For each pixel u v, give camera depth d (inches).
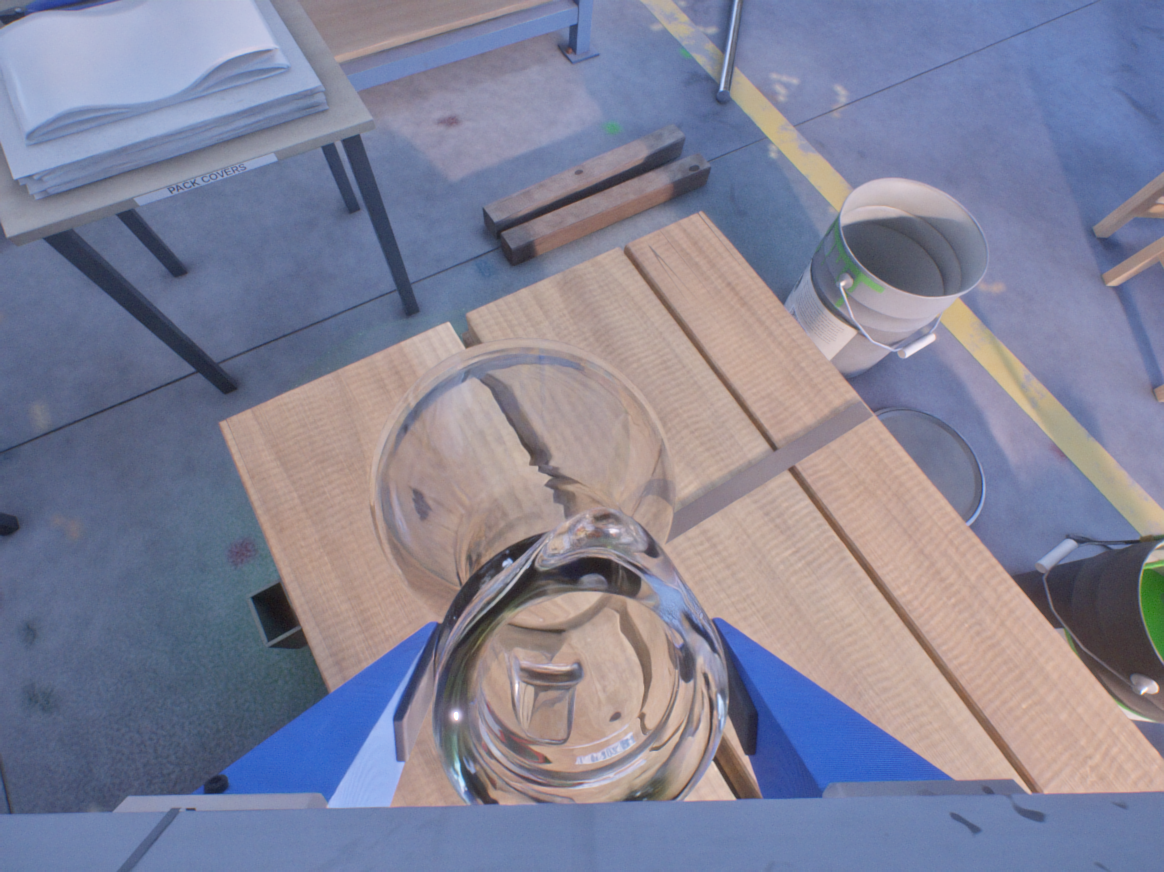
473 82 65.48
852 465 20.18
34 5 54.24
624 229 58.88
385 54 57.62
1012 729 17.21
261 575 43.12
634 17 72.33
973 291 59.38
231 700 39.80
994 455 52.09
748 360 21.52
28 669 39.55
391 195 58.18
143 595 41.94
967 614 18.45
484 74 66.13
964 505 49.29
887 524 19.43
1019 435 53.12
